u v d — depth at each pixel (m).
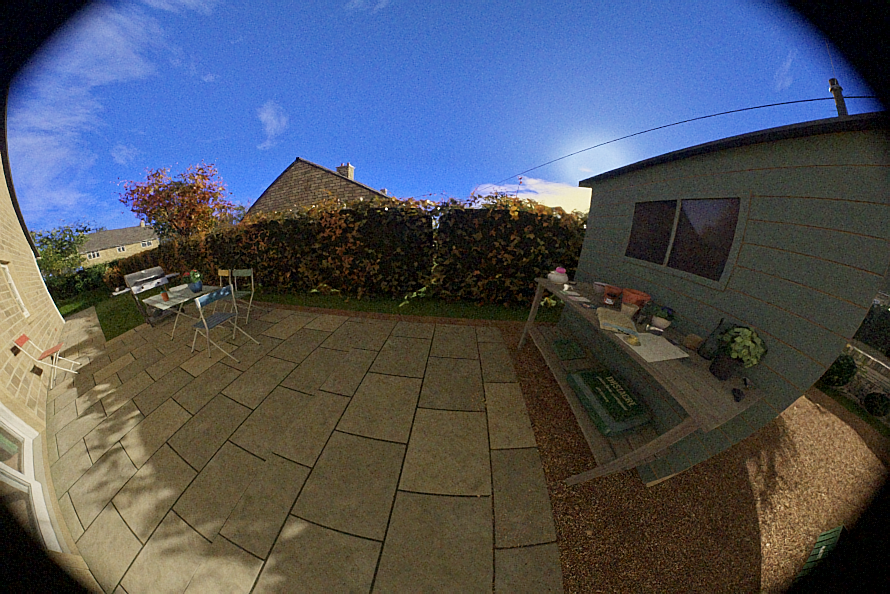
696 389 0.257
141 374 0.642
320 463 0.631
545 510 0.395
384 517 0.400
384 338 1.925
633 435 0.511
